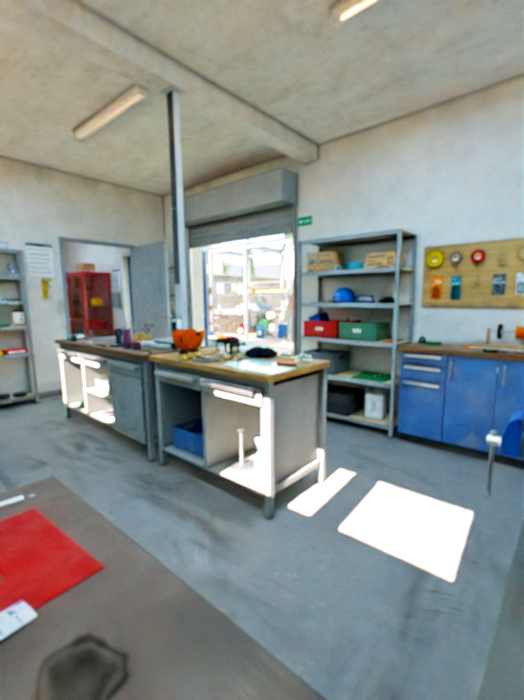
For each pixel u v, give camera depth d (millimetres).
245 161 4488
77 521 645
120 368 3034
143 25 2279
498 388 2751
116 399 3151
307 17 2215
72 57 2578
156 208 5868
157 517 2173
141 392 2856
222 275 13617
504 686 370
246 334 12091
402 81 2857
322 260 3734
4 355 4299
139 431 2953
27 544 584
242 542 1945
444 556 1827
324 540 1957
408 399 3217
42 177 4627
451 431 3010
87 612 457
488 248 3059
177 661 395
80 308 7748
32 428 3705
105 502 2336
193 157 4352
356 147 3722
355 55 2553
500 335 2975
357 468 2797
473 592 1604
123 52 2324
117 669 387
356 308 3941
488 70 2740
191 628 433
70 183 4876
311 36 2370
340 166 3861
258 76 2783
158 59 2505
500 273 3024
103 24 2221
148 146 4034
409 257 3510
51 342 4882
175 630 431
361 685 1223
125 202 5471
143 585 499
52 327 4874
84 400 4006
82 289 7030
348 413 3689
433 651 1339
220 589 1627
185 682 373
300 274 3847
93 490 2485
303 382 2342
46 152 4196
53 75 2782
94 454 3071
